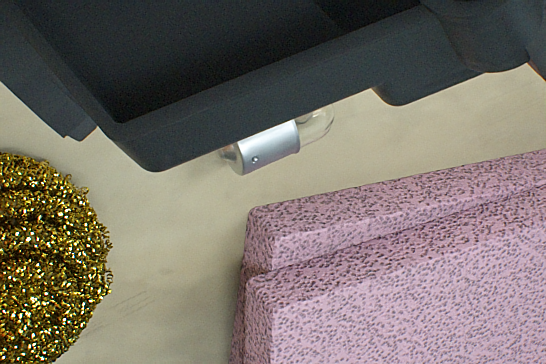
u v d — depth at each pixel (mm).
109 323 439
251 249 443
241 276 452
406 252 443
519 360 486
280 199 444
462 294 456
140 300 440
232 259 448
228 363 470
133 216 422
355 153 448
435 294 450
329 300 430
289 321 427
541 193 467
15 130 389
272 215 439
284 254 435
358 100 438
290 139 412
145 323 445
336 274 435
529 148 482
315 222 438
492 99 463
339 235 441
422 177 464
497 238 450
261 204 442
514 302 469
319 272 436
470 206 460
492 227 454
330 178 449
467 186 463
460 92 455
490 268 456
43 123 392
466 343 469
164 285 441
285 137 411
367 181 457
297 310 426
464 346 469
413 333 455
